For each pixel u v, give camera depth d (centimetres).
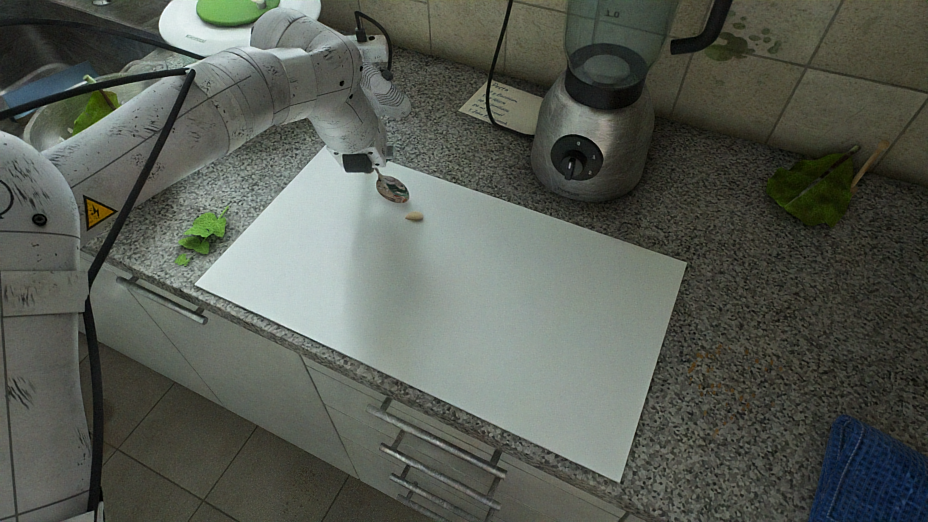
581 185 80.7
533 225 81.3
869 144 84.1
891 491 56.7
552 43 95.3
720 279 75.3
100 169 39.5
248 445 154.9
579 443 61.9
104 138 40.0
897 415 63.6
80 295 30.8
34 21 44.1
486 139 93.3
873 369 67.0
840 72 78.9
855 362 67.6
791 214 82.0
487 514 94.7
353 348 69.6
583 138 75.1
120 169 40.1
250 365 103.5
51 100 35.6
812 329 70.4
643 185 86.2
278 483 148.6
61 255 30.8
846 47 76.4
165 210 84.9
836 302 72.7
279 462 151.9
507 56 101.2
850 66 77.8
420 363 68.2
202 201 85.9
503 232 80.6
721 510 57.8
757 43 80.9
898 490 56.5
